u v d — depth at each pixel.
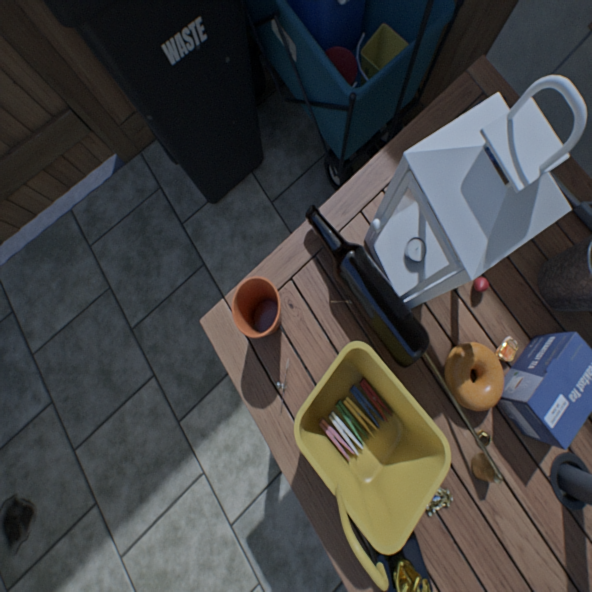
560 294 0.414
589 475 0.375
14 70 0.864
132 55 0.602
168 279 1.215
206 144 0.946
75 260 1.230
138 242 1.244
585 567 0.385
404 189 0.295
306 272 0.458
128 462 1.088
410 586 0.294
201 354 1.159
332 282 0.464
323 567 1.026
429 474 0.316
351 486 0.350
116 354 1.159
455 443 0.413
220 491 1.070
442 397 0.424
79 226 1.264
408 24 0.948
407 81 0.823
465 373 0.391
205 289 1.207
